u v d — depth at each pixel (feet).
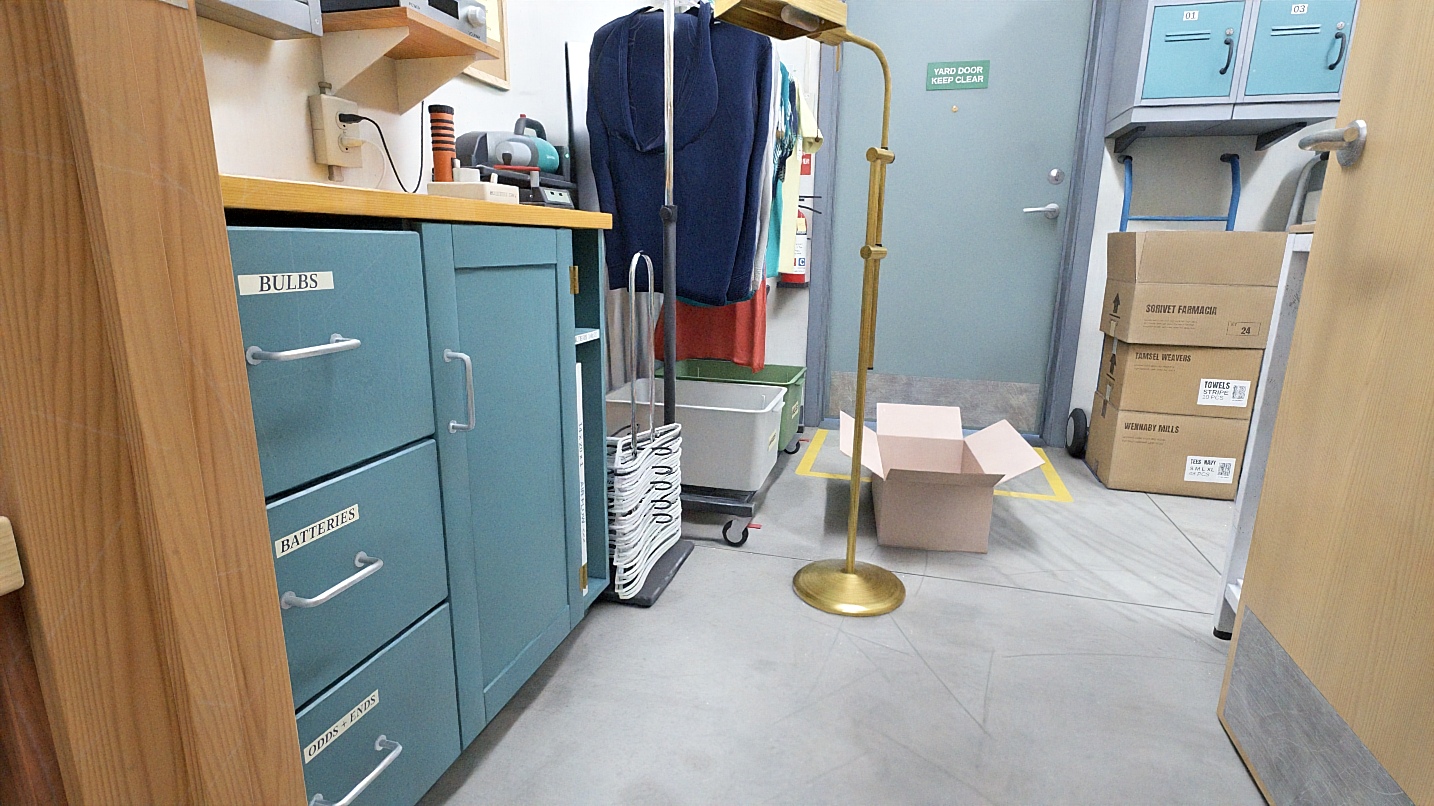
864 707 4.281
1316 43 7.182
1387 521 2.815
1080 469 8.960
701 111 5.943
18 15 1.003
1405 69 2.948
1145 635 5.128
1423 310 2.712
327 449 2.484
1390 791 2.659
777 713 4.214
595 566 5.171
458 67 4.504
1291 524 3.541
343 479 2.566
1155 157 8.886
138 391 1.161
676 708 4.244
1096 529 7.052
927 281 10.369
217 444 1.343
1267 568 3.745
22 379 1.039
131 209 1.130
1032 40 9.353
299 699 2.447
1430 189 2.732
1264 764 3.594
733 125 5.892
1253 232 7.192
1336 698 3.048
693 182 6.103
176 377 1.220
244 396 1.391
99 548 1.157
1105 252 9.267
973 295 10.239
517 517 3.799
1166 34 7.498
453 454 3.185
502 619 3.729
